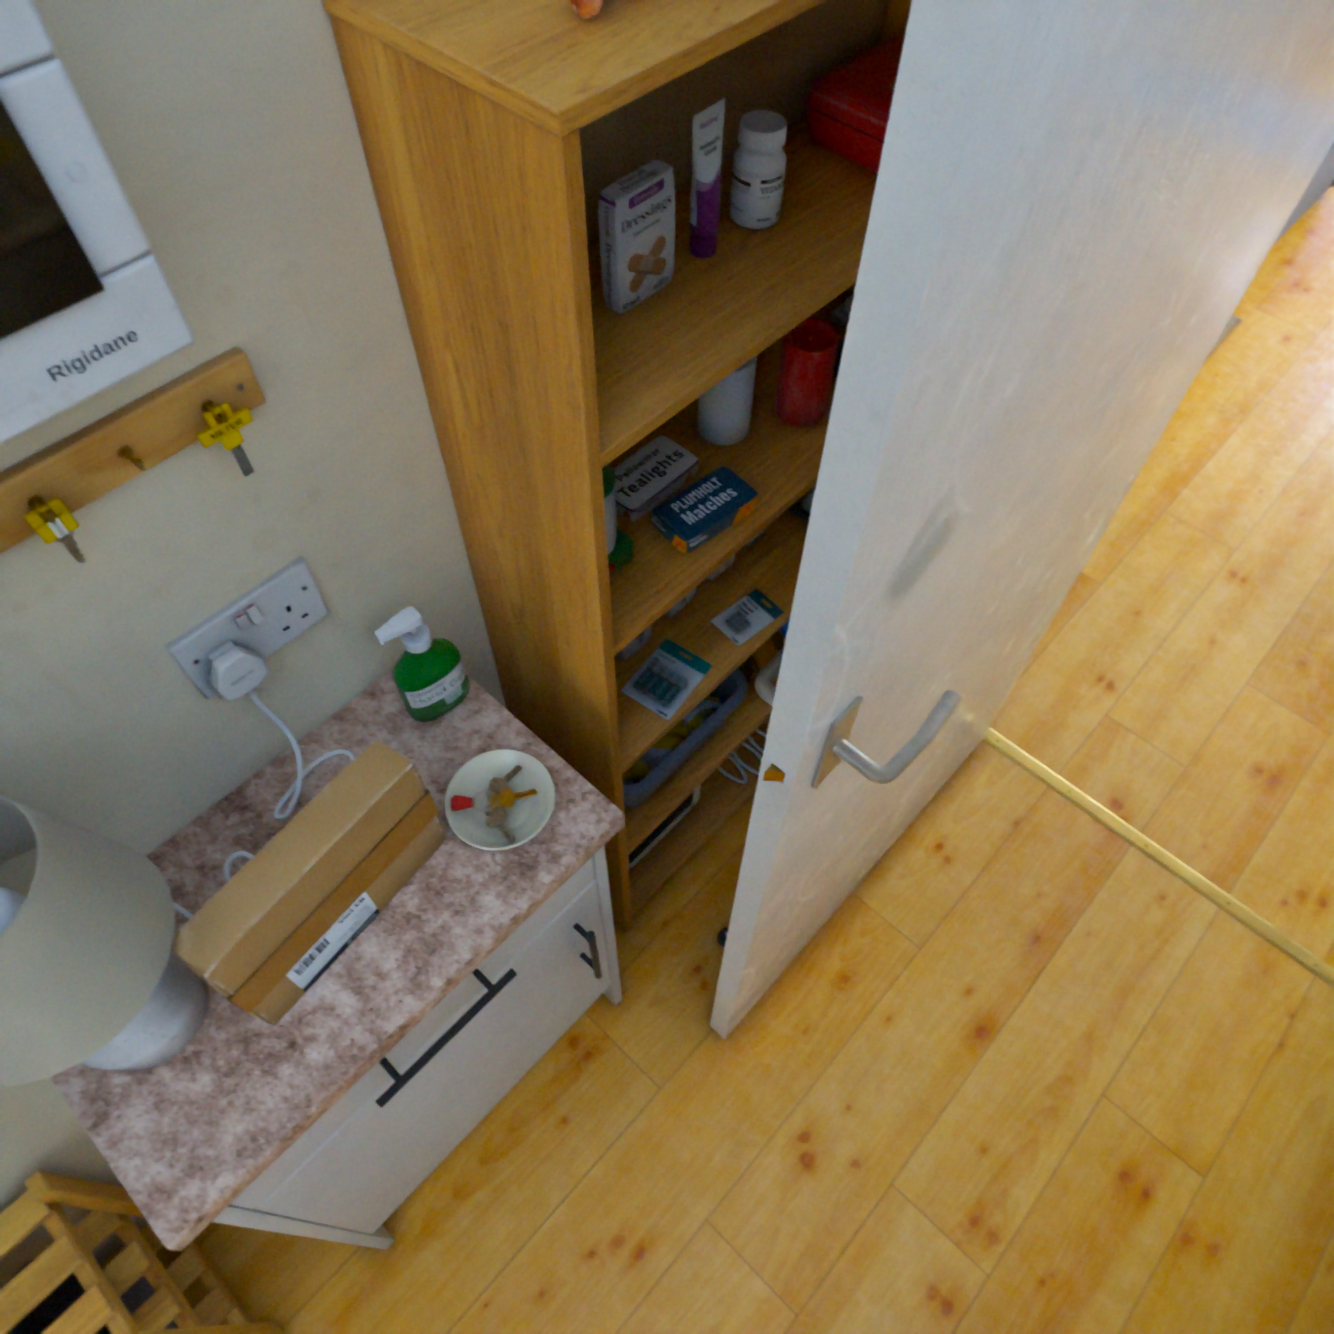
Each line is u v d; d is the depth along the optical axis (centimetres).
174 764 96.5
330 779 106.4
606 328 88.6
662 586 108.3
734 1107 164.0
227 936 78.7
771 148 91.0
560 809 104.9
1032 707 209.2
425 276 77.9
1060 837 192.4
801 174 103.4
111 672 83.8
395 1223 153.7
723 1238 153.4
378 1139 115.7
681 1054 168.6
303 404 82.3
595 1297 148.7
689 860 188.5
